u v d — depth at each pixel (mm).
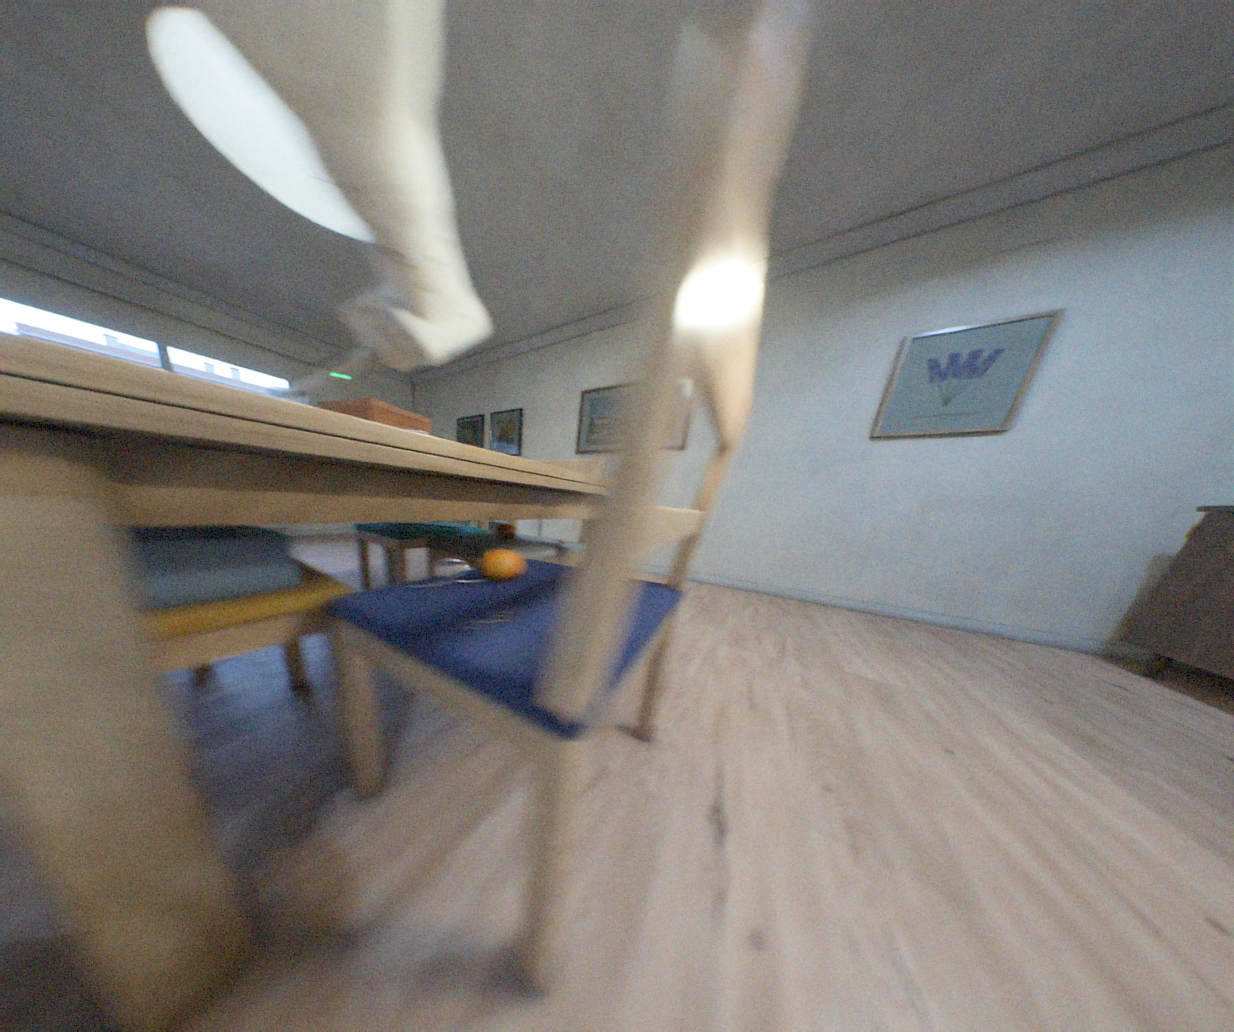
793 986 300
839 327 1442
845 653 1061
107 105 1044
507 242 1498
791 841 434
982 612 1346
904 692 837
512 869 380
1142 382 1052
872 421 1434
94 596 177
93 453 177
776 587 1763
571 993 287
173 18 459
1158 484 1068
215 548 331
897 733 671
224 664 770
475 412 2916
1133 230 1016
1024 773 582
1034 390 1175
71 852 190
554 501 588
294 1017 264
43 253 1632
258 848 385
